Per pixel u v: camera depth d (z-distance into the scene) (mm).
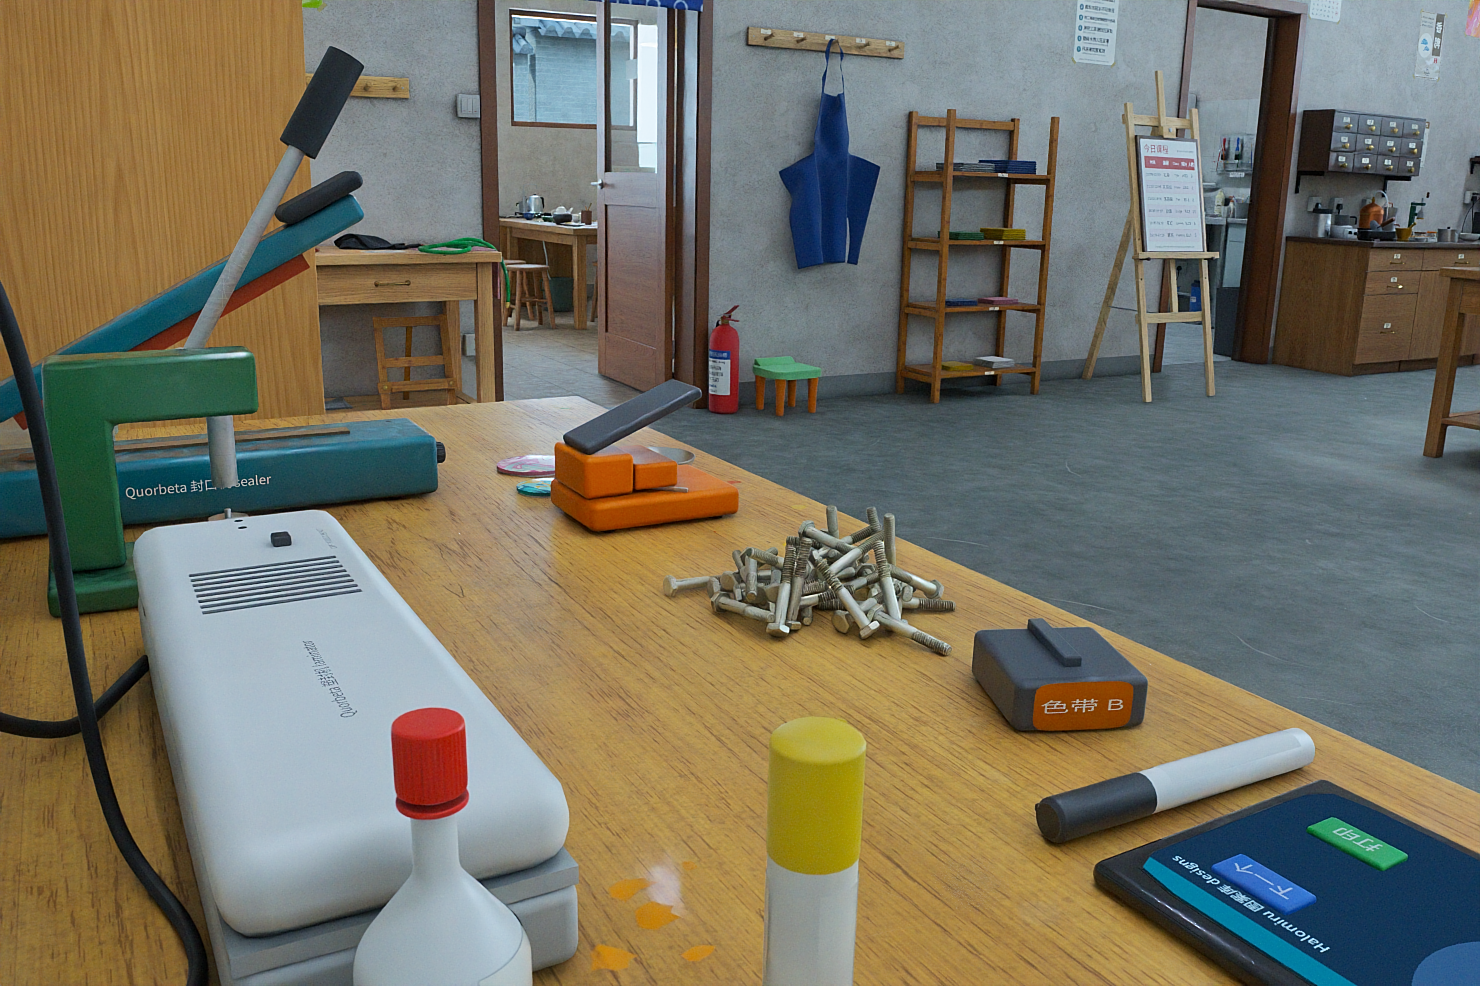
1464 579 3281
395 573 687
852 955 299
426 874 260
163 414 626
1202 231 6096
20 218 1237
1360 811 423
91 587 607
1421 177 7845
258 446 798
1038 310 5993
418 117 4595
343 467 815
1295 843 402
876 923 371
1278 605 3044
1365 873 384
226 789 321
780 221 5495
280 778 326
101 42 1237
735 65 5205
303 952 300
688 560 724
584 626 613
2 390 722
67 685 525
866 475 4317
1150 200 5905
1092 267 6528
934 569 718
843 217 5564
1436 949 344
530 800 327
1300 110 7091
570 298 9377
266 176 1350
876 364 5951
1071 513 3874
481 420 1124
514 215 9772
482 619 619
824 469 4393
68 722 468
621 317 6058
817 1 5329
